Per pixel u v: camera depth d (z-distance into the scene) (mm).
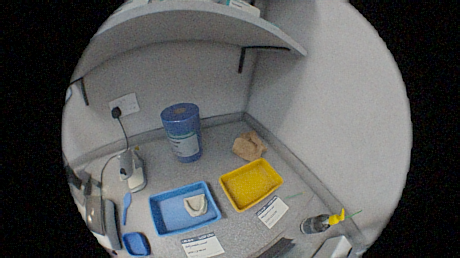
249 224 224
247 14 91
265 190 317
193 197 254
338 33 87
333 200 228
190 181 307
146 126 355
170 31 121
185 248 132
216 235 187
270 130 499
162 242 122
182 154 321
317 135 294
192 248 138
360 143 154
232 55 367
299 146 373
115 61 112
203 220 214
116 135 262
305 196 301
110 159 240
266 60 382
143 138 365
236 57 382
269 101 454
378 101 74
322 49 170
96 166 161
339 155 226
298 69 280
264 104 487
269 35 152
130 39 68
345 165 205
